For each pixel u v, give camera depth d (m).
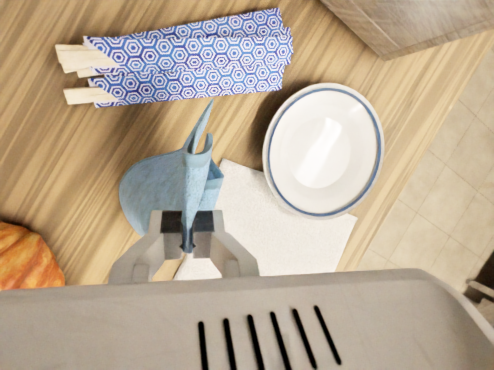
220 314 0.092
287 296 0.100
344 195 0.371
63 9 0.272
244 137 0.340
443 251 1.709
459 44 0.398
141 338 0.084
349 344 0.089
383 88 0.379
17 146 0.282
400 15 0.282
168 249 0.135
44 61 0.276
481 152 1.650
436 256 1.701
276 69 0.325
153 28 0.295
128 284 0.098
